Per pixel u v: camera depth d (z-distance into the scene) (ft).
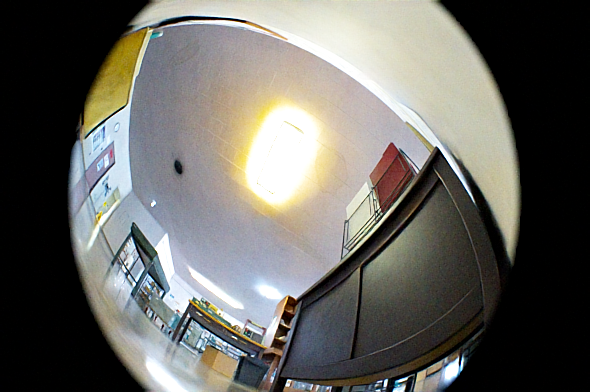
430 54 0.279
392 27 0.326
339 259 13.332
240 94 9.284
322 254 13.501
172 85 9.672
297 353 2.378
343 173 10.092
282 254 14.657
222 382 2.202
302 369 1.882
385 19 0.303
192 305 7.480
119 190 15.472
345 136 9.069
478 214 0.709
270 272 16.405
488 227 0.894
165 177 14.632
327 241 12.757
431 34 0.167
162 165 13.990
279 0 0.609
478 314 0.330
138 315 1.895
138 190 18.371
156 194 16.676
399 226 1.926
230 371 4.833
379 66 1.140
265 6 0.848
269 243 14.419
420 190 1.776
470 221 0.800
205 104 10.038
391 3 0.175
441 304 0.798
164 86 9.799
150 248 6.177
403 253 1.657
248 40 7.458
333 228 12.080
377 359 1.031
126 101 1.553
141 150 14.176
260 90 8.944
